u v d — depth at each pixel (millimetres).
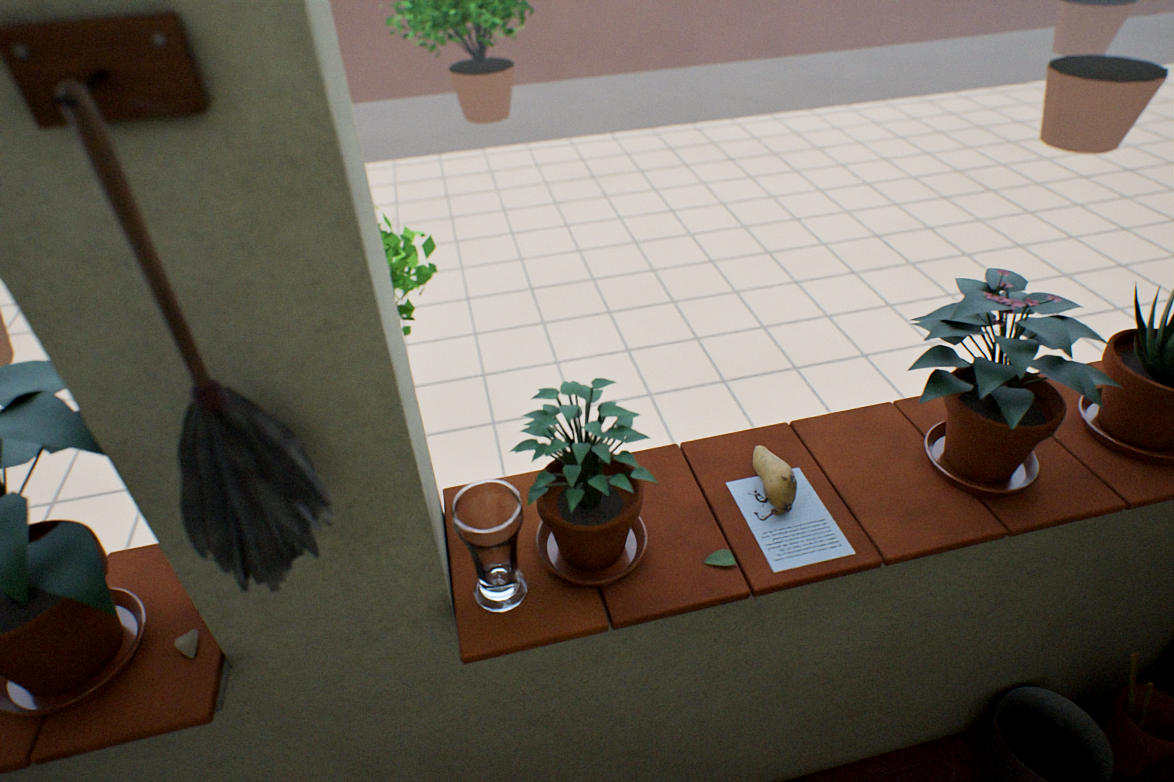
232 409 643
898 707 1532
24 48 512
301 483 701
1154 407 1107
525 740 1260
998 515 1083
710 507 1130
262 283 671
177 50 534
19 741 874
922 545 1044
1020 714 1620
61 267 622
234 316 684
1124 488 1113
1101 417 1209
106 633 921
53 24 510
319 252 667
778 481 1093
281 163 614
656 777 1463
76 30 513
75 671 897
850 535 1064
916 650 1398
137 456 749
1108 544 1325
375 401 776
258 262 659
